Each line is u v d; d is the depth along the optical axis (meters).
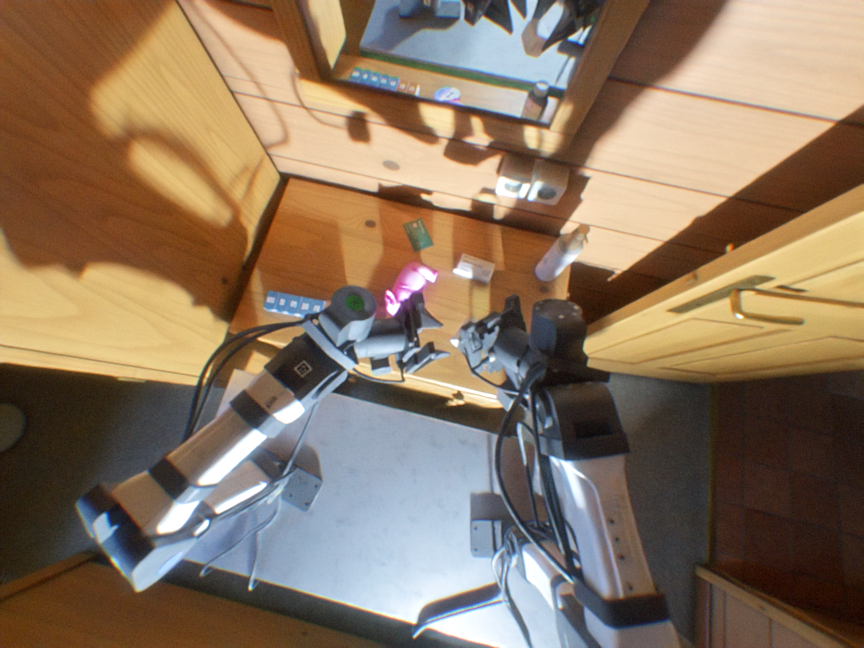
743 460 1.572
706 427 1.606
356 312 0.419
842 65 0.430
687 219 0.739
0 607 1.094
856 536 1.503
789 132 0.519
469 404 1.537
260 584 1.421
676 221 0.753
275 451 0.775
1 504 1.484
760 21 0.408
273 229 0.881
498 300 0.841
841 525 1.511
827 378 1.675
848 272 0.573
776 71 0.450
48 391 1.604
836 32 0.402
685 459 1.569
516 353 0.467
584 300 1.251
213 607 1.313
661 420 1.611
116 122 0.494
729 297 0.664
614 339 1.114
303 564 0.720
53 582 1.247
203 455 0.367
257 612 1.344
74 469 1.522
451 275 0.856
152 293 0.619
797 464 1.572
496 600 0.708
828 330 0.806
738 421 1.616
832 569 1.468
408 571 0.719
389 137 0.719
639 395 1.638
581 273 1.068
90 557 1.408
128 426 1.570
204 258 0.724
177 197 0.623
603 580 0.323
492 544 0.725
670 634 0.307
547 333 0.400
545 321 0.395
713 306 0.760
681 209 0.716
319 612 1.399
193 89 0.604
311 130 0.755
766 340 0.929
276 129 0.780
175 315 0.684
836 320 0.747
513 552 0.615
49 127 0.421
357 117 0.689
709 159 0.592
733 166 0.594
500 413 1.608
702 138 0.559
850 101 0.464
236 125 0.726
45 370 1.628
